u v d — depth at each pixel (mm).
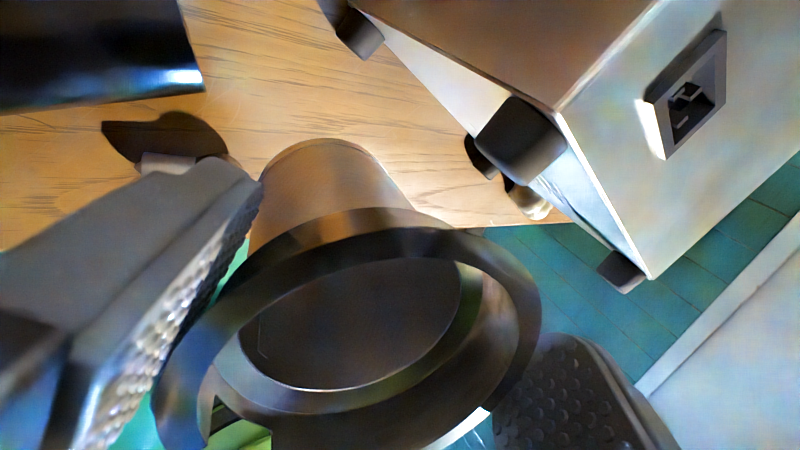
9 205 167
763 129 149
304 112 208
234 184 61
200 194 53
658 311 1141
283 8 175
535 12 101
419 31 133
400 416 109
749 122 138
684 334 1080
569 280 1392
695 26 90
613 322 1257
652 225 154
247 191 62
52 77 115
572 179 131
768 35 108
